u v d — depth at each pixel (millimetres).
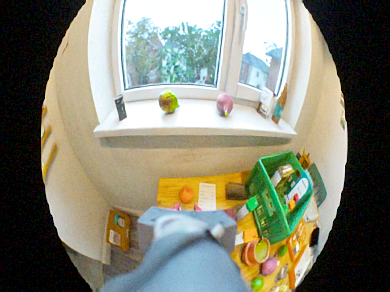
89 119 259
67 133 229
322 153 283
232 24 281
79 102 197
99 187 566
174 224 74
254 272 167
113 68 313
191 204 385
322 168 265
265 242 197
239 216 314
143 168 456
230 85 431
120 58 314
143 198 642
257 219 309
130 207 765
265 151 506
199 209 189
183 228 65
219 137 402
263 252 173
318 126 342
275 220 213
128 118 325
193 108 404
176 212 142
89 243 229
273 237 193
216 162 487
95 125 283
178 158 441
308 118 404
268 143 470
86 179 448
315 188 328
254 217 335
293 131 433
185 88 444
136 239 698
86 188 427
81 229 207
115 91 379
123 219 732
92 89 206
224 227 97
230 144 432
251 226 312
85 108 226
